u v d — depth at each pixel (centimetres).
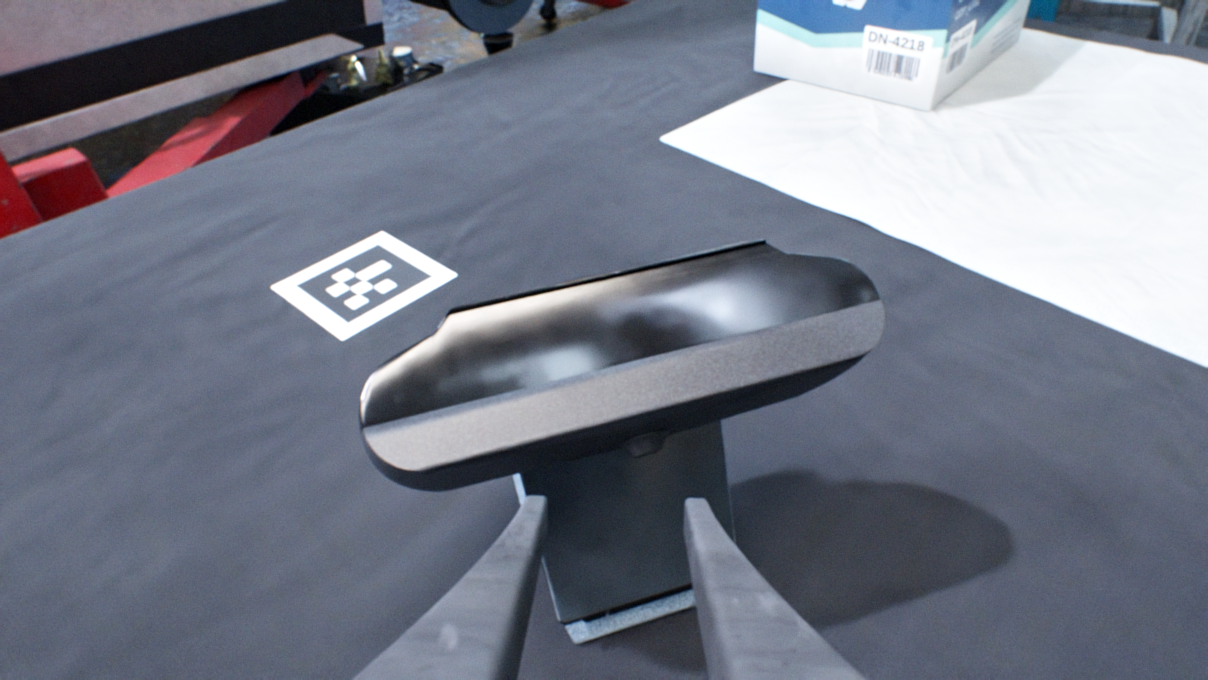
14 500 29.9
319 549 27.3
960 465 28.7
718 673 9.0
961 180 44.9
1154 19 238.2
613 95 57.6
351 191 48.0
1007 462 28.7
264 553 27.3
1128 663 22.7
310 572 26.6
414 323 37.2
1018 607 24.2
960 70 53.4
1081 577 24.9
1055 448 29.1
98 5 129.8
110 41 133.7
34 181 87.8
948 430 30.1
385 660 8.3
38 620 25.7
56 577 27.0
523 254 41.4
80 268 42.7
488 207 45.6
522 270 40.2
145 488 30.0
